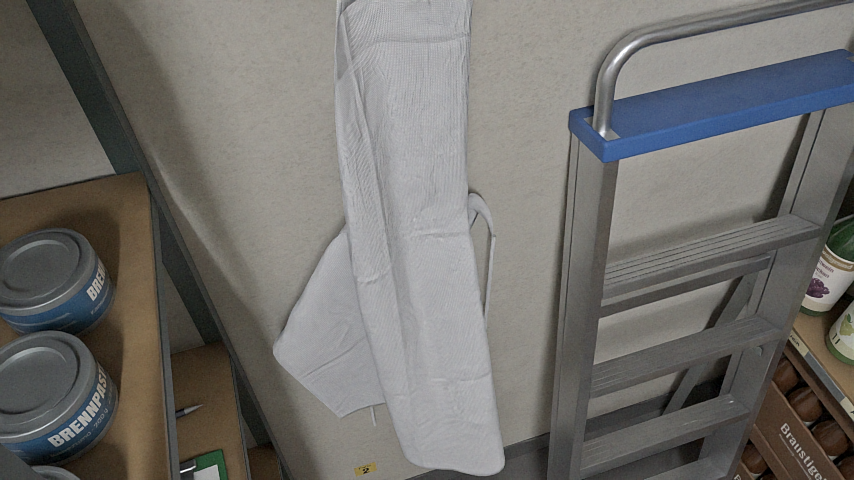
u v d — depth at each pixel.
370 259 0.722
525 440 1.702
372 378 1.124
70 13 0.533
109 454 0.498
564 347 1.102
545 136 0.883
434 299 0.851
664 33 0.750
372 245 0.711
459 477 1.727
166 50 0.628
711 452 1.508
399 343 0.847
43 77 0.609
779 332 1.175
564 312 1.065
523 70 0.786
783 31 0.879
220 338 0.955
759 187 1.152
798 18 0.870
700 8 0.802
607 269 1.005
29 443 0.459
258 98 0.699
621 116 0.834
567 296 1.033
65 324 0.544
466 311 0.857
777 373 1.407
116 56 0.617
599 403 1.680
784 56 0.917
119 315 0.578
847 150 0.946
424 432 1.010
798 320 1.227
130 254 0.622
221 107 0.693
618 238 1.129
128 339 0.562
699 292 1.387
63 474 0.434
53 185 0.698
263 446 1.226
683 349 1.167
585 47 0.790
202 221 0.801
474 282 0.830
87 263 0.545
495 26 0.727
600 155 0.804
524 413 1.572
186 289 0.856
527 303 1.194
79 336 0.562
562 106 0.851
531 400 1.527
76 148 0.674
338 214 0.868
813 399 1.337
